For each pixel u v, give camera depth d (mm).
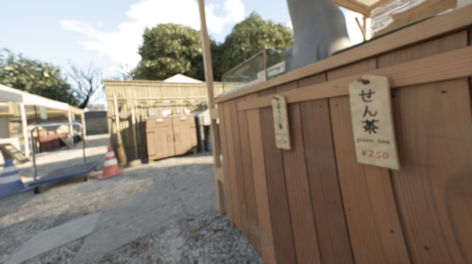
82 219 1538
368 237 455
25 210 1985
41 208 1943
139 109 3537
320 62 484
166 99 3797
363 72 410
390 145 373
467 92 319
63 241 1299
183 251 1014
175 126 3341
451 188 342
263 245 840
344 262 514
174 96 3872
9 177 2576
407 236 398
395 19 2160
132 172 2731
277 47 17970
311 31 629
